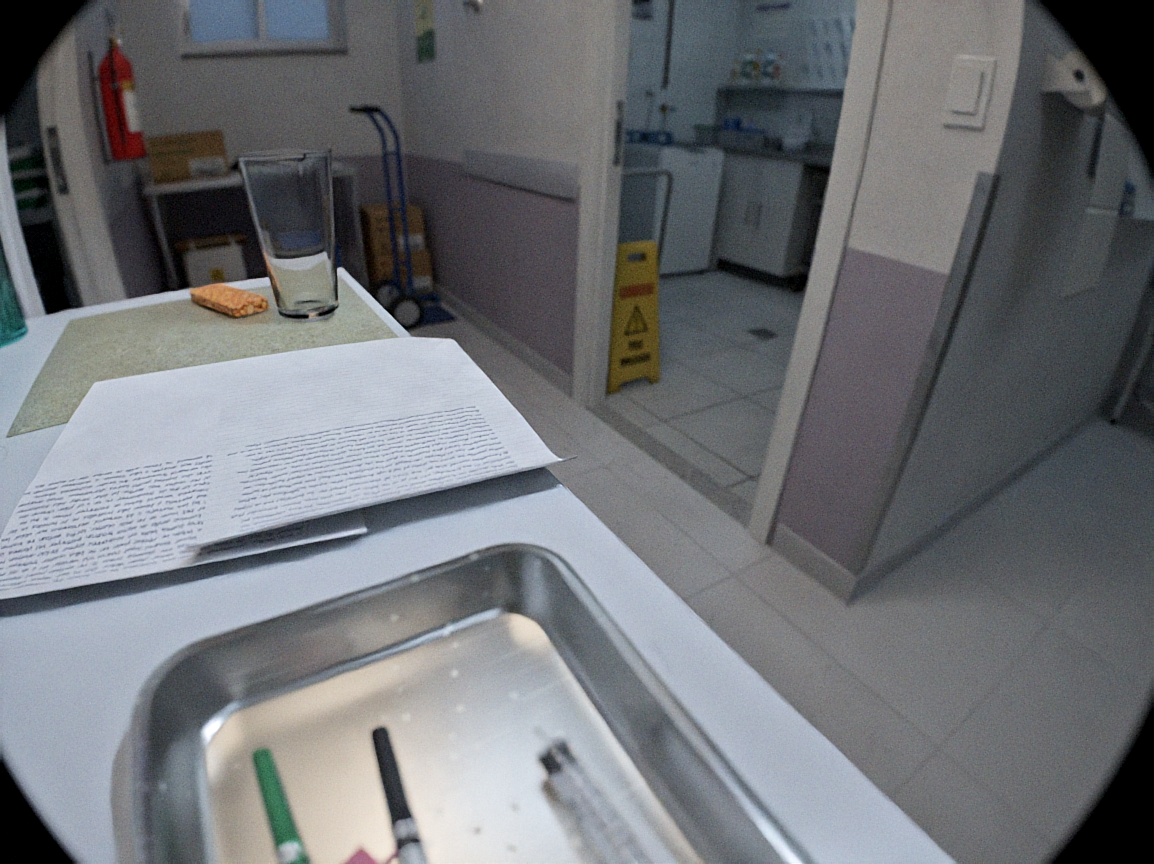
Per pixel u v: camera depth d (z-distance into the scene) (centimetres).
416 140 318.4
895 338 111.7
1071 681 114.8
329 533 28.8
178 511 30.5
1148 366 252.5
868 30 96.6
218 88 273.6
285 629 20.7
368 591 22.3
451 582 23.8
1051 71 81.6
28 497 30.6
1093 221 91.0
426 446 37.3
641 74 398.0
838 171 111.3
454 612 24.3
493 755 19.5
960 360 111.6
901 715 110.7
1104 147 81.6
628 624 25.0
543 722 20.7
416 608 23.3
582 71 175.3
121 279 165.2
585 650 22.2
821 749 19.8
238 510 30.8
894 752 103.5
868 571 136.1
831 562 139.0
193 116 273.5
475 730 20.3
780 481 146.7
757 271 412.2
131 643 22.6
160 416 40.0
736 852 15.6
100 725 19.1
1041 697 112.0
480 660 23.0
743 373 263.0
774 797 18.3
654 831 17.3
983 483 164.5
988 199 89.3
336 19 293.2
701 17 399.9
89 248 151.8
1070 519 169.2
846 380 124.2
